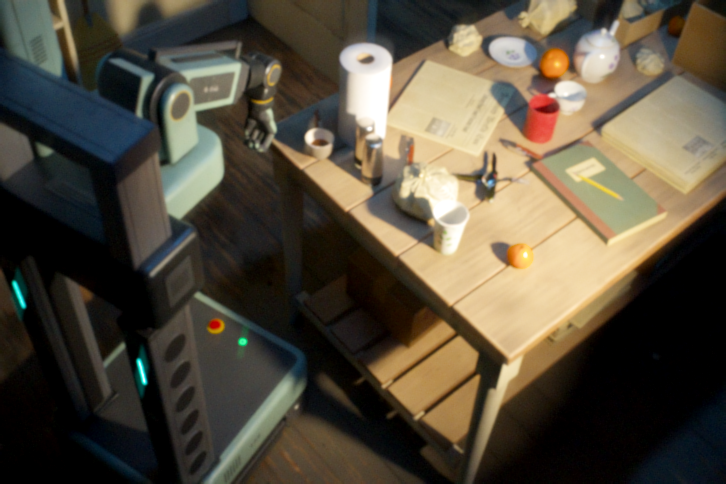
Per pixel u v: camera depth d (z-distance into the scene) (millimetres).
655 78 2456
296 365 2396
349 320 2597
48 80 1431
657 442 2585
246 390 2334
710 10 2338
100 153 1321
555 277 1946
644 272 2762
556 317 1870
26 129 1388
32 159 1671
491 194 2077
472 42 2466
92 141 1338
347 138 2192
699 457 2558
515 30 2581
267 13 3810
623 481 2495
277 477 2453
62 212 1583
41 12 1513
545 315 1872
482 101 2336
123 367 2364
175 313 1634
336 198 2079
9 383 2615
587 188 2111
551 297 1907
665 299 2954
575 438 2581
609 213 2057
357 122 2068
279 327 2800
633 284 2744
